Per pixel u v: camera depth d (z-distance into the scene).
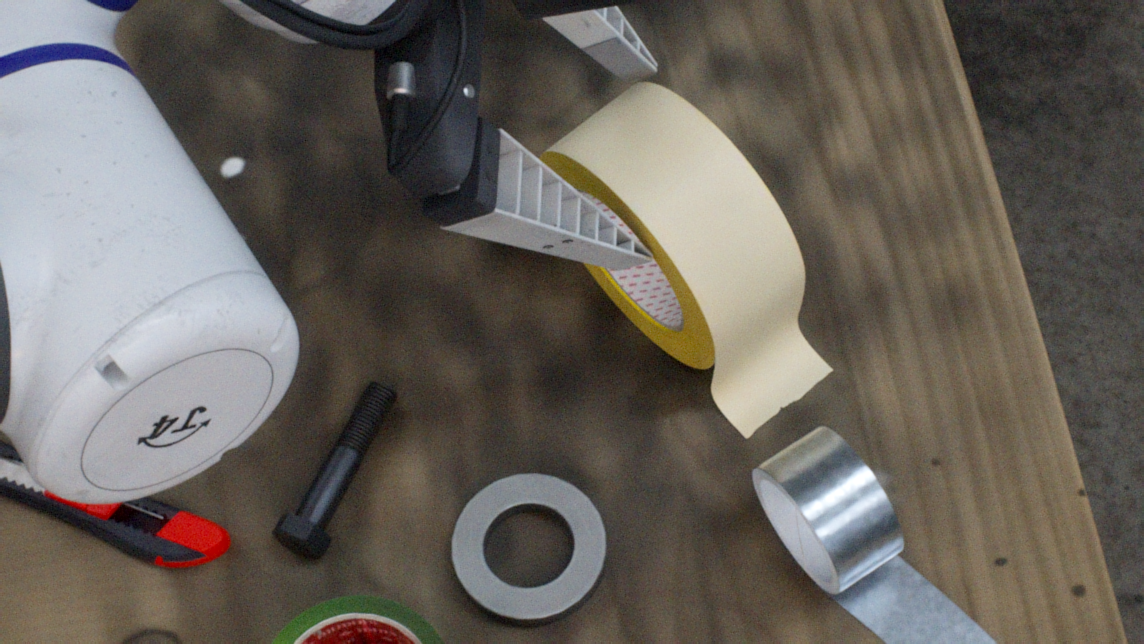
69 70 0.714
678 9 1.139
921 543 0.998
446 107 0.812
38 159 0.689
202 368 0.682
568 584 0.990
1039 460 1.012
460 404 1.047
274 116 1.129
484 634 0.995
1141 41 2.115
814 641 0.981
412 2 0.777
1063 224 2.031
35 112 0.698
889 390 1.034
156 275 0.670
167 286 0.668
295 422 1.049
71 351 0.660
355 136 1.119
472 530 1.005
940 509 1.005
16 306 0.664
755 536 1.006
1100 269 2.007
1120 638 0.970
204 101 1.136
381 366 1.060
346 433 1.027
